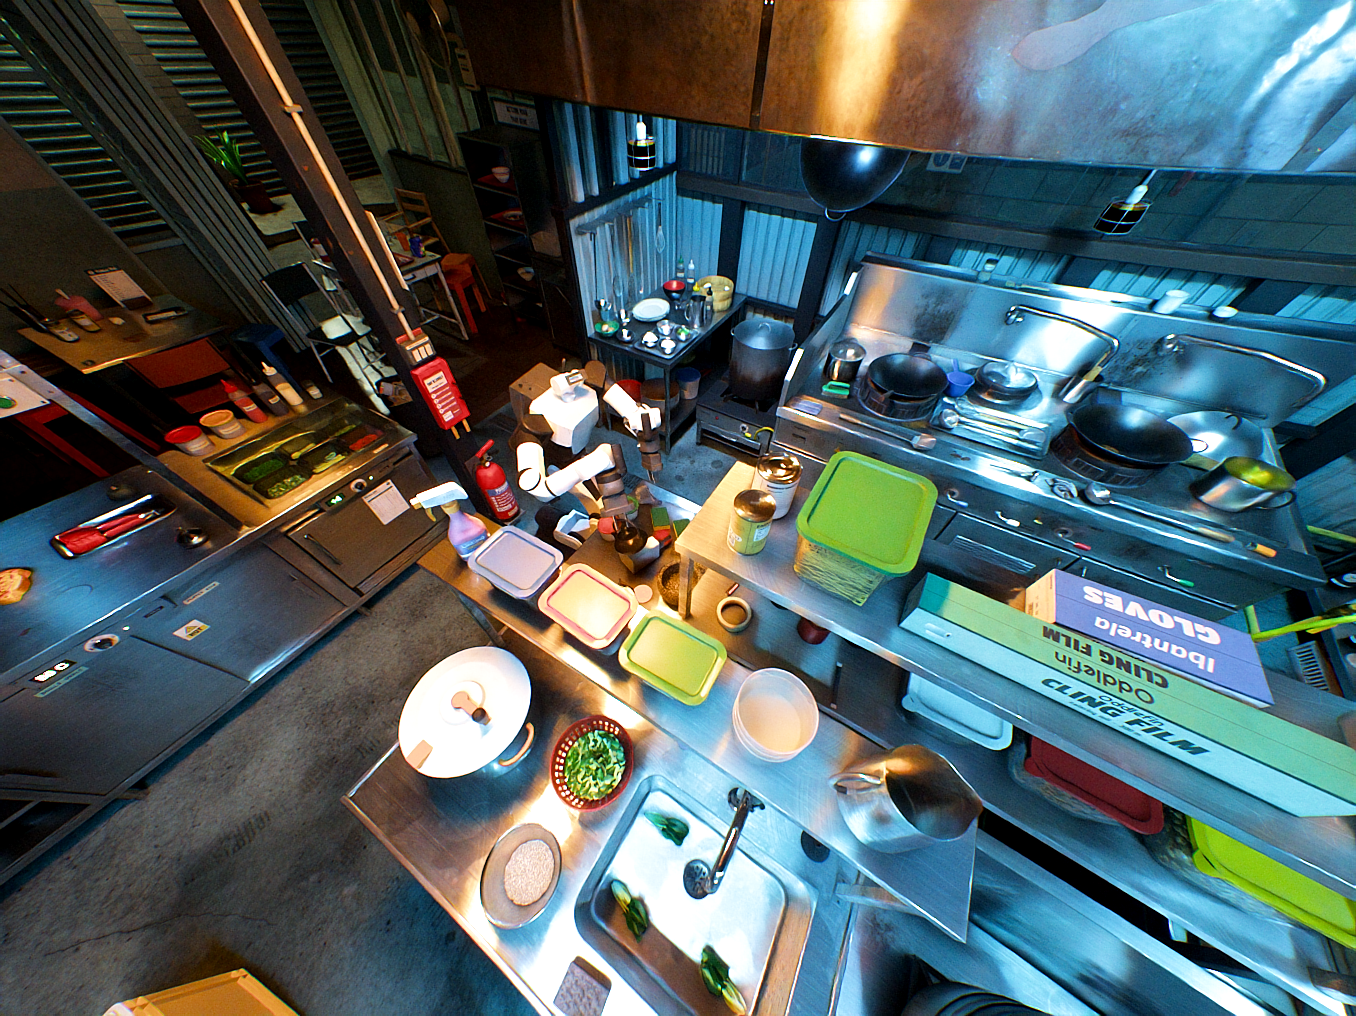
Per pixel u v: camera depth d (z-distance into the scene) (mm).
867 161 2230
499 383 3938
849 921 1067
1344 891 559
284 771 2005
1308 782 542
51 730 1590
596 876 1232
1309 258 2066
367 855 1818
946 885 682
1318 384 1943
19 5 2654
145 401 3654
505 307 4849
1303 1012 999
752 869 1329
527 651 1478
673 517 1862
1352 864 560
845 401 2550
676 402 3146
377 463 2024
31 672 1444
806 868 1129
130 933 1706
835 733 810
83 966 1663
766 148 4051
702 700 735
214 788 1971
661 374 3559
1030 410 2482
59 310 3262
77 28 2788
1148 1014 1012
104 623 1510
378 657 2329
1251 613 2228
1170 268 2299
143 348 2776
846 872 1126
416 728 1084
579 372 1627
